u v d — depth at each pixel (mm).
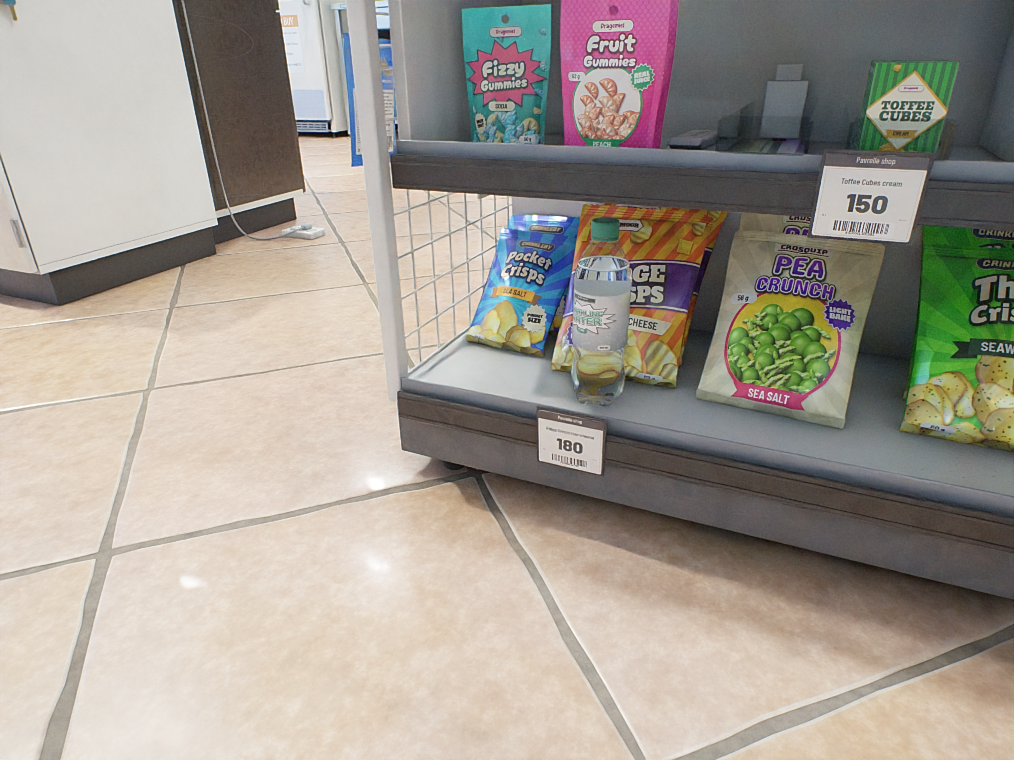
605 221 698
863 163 526
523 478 816
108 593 696
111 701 577
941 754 520
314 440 971
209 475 893
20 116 1381
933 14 728
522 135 741
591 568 719
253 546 760
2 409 1077
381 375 1168
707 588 688
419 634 640
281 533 780
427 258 1848
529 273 934
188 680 596
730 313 794
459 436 832
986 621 641
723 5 807
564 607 668
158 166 1695
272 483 874
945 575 642
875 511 614
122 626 654
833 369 726
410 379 805
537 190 654
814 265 779
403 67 681
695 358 897
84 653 627
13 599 690
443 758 525
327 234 2126
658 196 608
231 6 1924
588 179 629
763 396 738
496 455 819
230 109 1984
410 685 587
